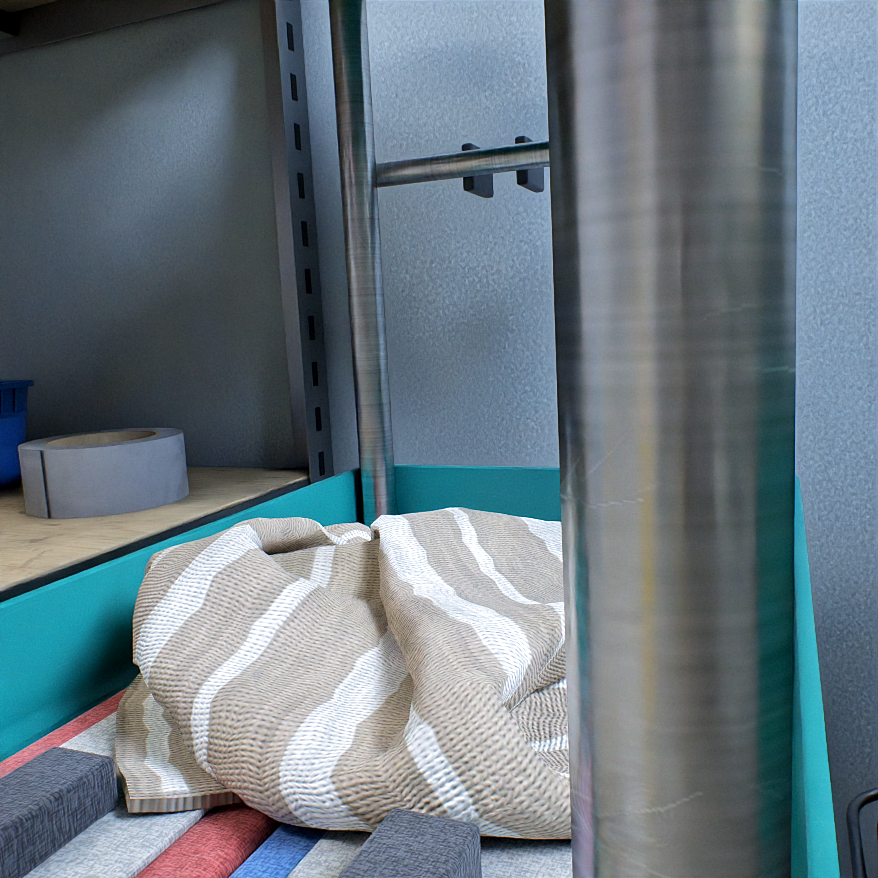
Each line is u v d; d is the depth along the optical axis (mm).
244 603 279
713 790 79
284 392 730
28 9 765
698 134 71
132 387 794
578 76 75
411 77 644
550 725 264
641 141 72
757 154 72
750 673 78
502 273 640
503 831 206
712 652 77
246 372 742
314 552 353
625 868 84
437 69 635
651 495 76
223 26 699
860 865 392
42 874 212
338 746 221
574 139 77
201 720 241
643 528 77
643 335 74
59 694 336
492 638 237
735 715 78
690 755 79
